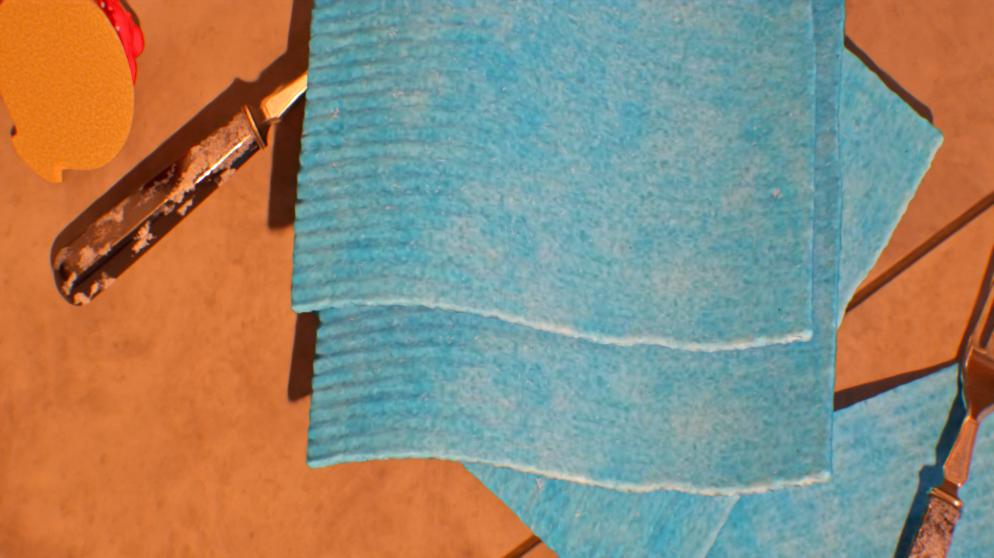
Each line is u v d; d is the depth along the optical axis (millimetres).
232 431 934
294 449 932
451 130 894
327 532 925
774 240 895
